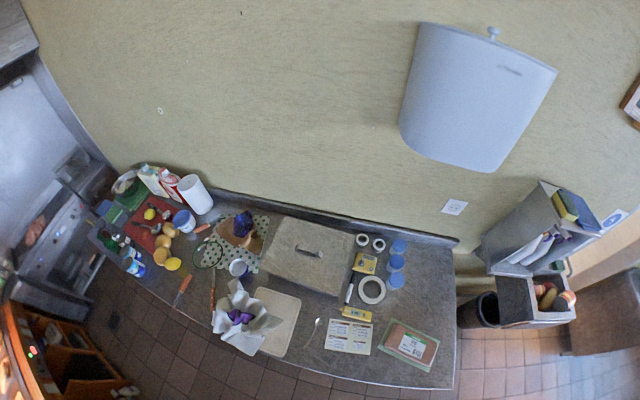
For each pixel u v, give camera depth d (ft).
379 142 1.806
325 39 1.212
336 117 1.730
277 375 3.562
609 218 1.154
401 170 1.983
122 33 1.268
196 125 2.246
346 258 2.397
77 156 4.036
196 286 2.383
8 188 1.890
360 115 1.647
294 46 1.302
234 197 3.239
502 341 3.481
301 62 1.398
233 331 1.902
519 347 3.229
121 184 3.405
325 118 1.768
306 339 2.012
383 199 2.410
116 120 2.575
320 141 1.996
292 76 1.513
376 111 1.572
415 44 1.062
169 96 1.943
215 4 1.078
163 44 1.394
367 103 1.540
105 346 3.259
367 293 2.358
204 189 3.057
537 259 1.785
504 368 2.994
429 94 0.977
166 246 2.653
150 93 1.949
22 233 2.355
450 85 0.850
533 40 0.674
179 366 3.428
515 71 0.619
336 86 1.496
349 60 1.298
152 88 1.879
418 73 1.012
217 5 1.085
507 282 2.521
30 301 1.801
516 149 1.317
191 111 2.073
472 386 2.930
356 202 2.602
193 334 4.029
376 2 0.920
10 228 1.973
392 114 1.547
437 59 0.817
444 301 2.192
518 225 1.643
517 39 0.731
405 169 1.956
